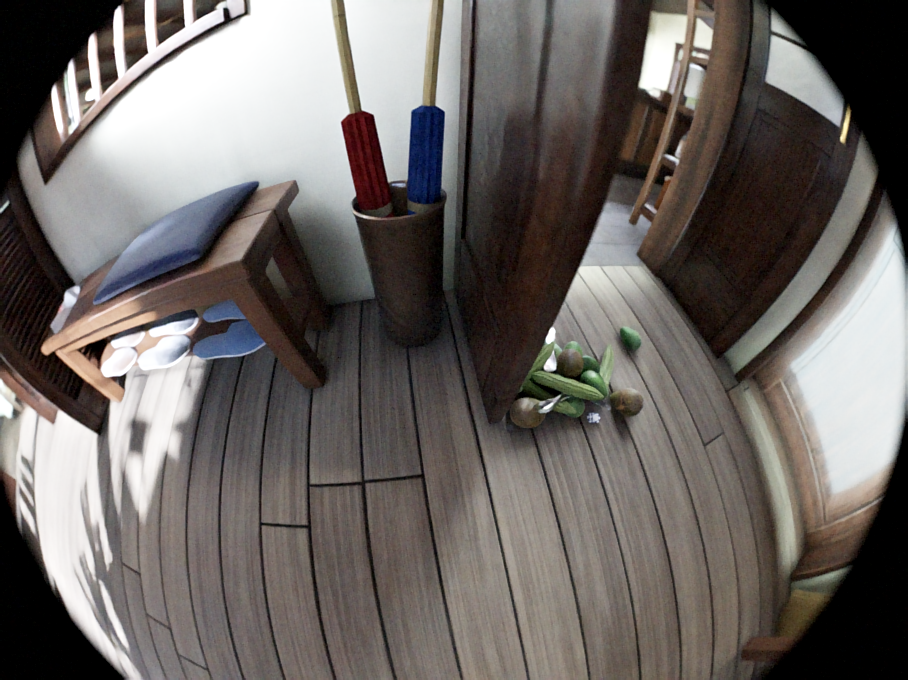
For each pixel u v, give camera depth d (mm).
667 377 684
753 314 529
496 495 521
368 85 375
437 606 374
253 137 391
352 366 711
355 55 316
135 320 345
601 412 630
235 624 268
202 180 416
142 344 549
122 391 580
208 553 369
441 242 530
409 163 420
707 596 266
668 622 261
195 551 360
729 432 548
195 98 257
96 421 451
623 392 596
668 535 412
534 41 150
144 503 387
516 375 419
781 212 331
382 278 544
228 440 561
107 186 265
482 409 644
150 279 299
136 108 179
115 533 275
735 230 539
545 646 298
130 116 182
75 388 367
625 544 423
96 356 505
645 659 208
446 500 515
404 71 364
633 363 719
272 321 446
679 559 365
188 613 234
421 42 316
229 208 367
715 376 677
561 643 298
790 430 438
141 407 573
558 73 142
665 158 884
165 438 528
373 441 591
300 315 610
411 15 263
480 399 660
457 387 679
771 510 341
